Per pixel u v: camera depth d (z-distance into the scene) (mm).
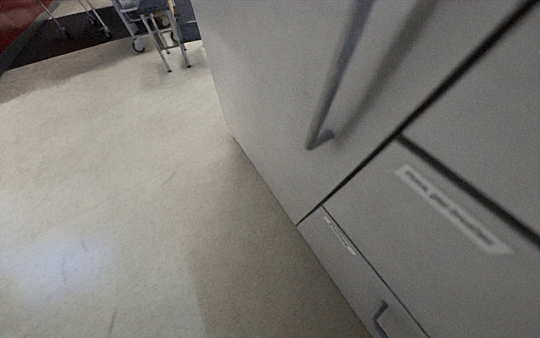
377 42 91
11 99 1064
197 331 414
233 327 419
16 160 750
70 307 440
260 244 534
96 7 2542
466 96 70
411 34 77
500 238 81
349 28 70
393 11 78
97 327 416
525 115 58
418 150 104
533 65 52
